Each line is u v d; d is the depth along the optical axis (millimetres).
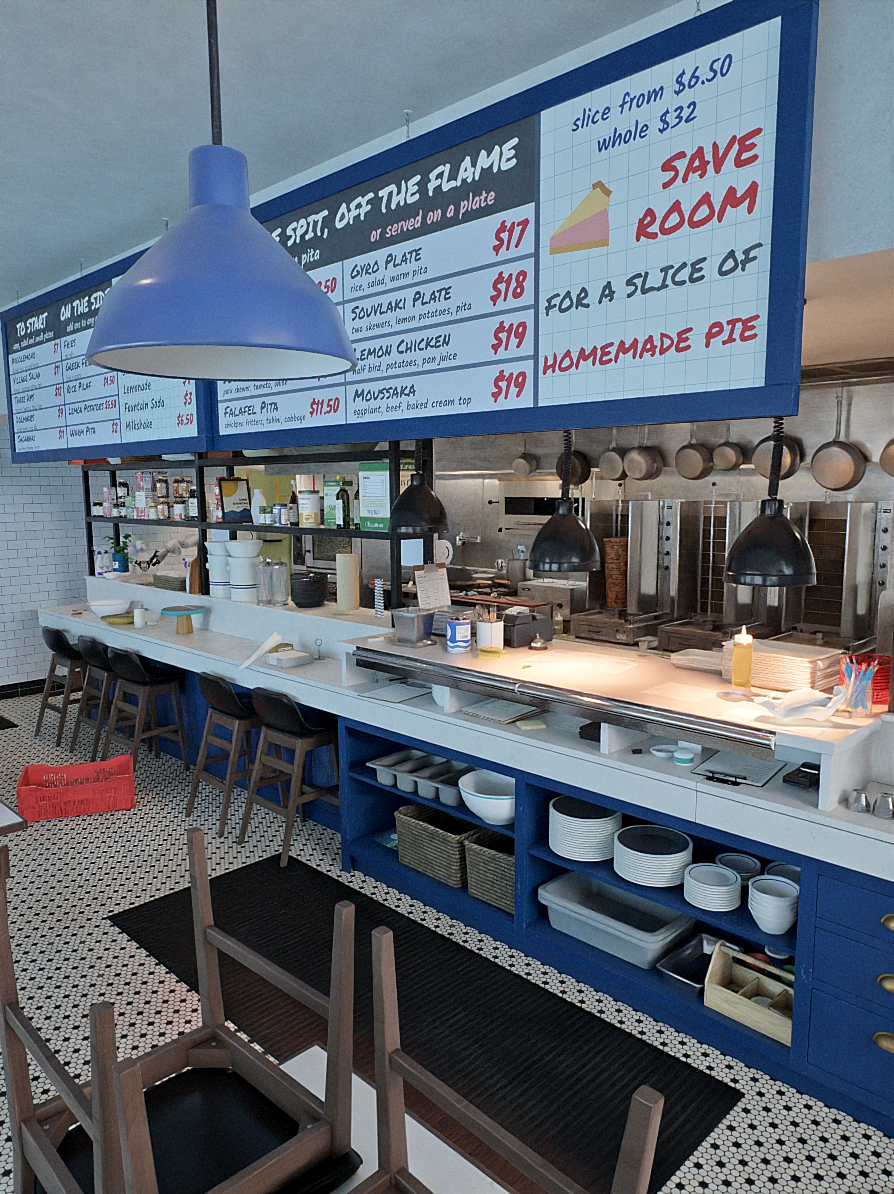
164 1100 1475
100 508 6505
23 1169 1351
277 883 3922
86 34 2374
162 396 4208
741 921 2671
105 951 3370
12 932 3519
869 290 2375
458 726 3334
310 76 2628
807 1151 2337
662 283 2273
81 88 2696
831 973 2408
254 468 8925
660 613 6478
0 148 3168
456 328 2818
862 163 1968
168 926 3546
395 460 4029
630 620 5831
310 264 3331
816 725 2472
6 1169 2296
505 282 2651
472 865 3474
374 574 7489
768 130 2035
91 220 4032
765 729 2446
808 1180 2240
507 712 3332
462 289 2781
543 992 3067
